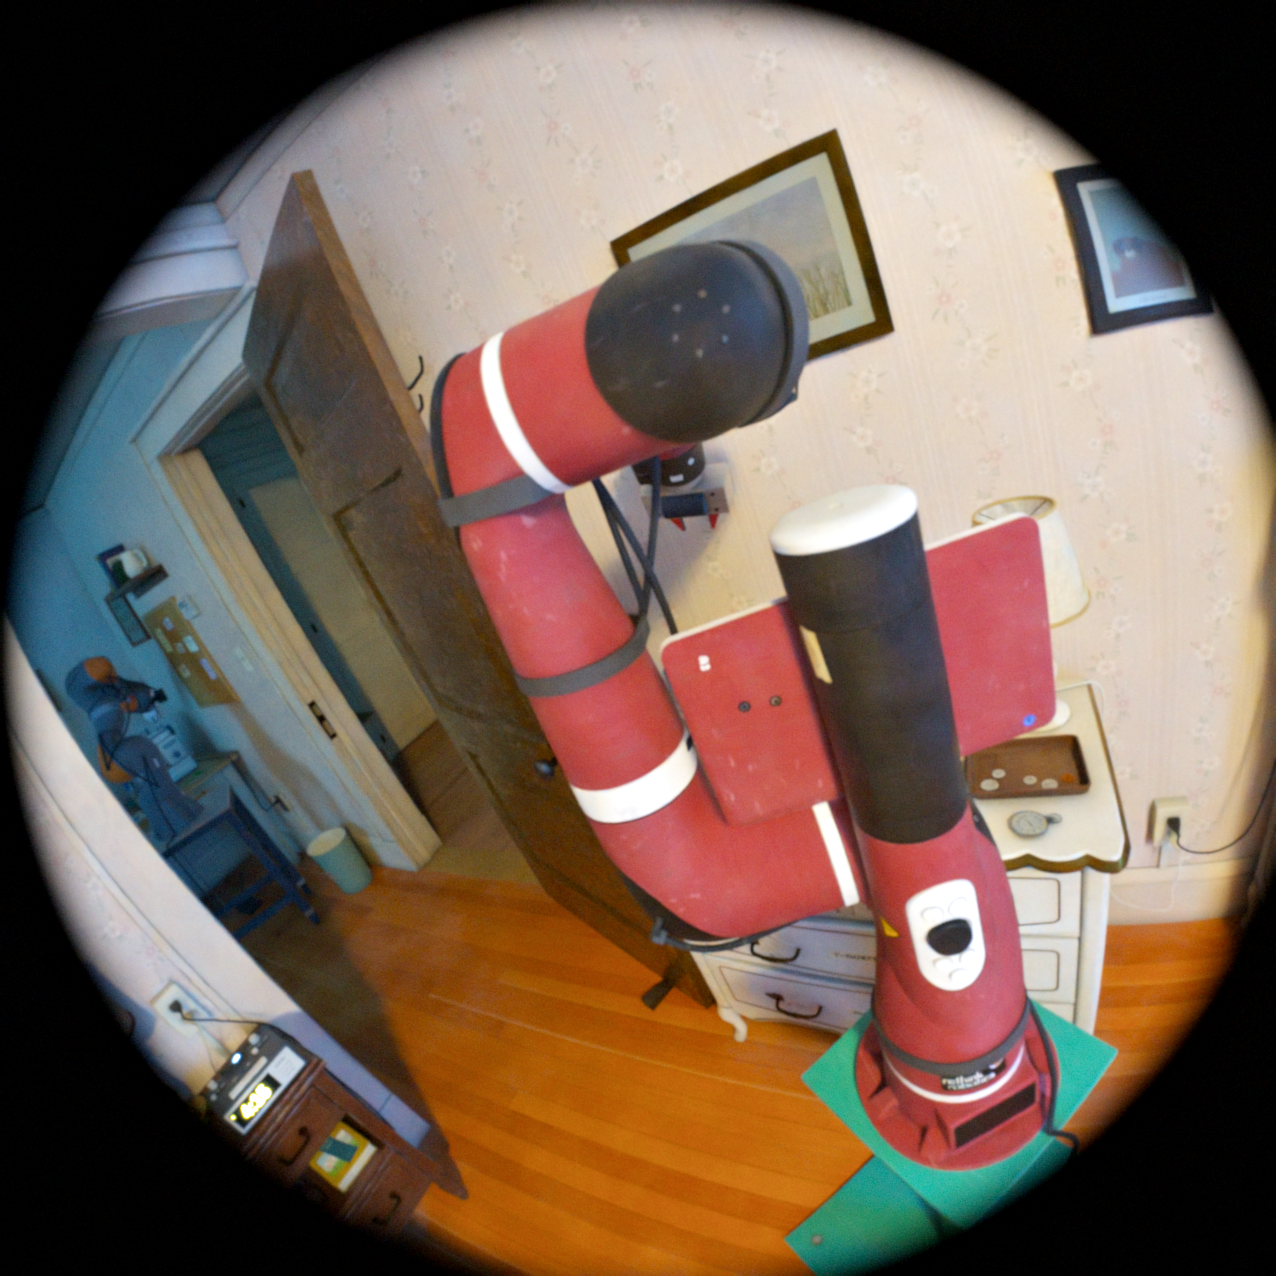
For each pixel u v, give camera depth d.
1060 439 0.864
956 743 0.347
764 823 0.454
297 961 2.286
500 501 0.338
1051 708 0.387
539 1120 1.365
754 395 0.304
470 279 1.113
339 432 1.134
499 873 2.369
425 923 2.247
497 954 1.963
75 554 2.672
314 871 2.932
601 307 0.285
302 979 2.169
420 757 3.787
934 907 0.376
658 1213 1.079
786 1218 0.991
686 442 0.328
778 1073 1.282
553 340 0.299
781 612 0.355
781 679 0.370
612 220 0.959
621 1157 1.219
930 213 0.781
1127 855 0.660
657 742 0.423
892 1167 0.480
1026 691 0.378
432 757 3.714
